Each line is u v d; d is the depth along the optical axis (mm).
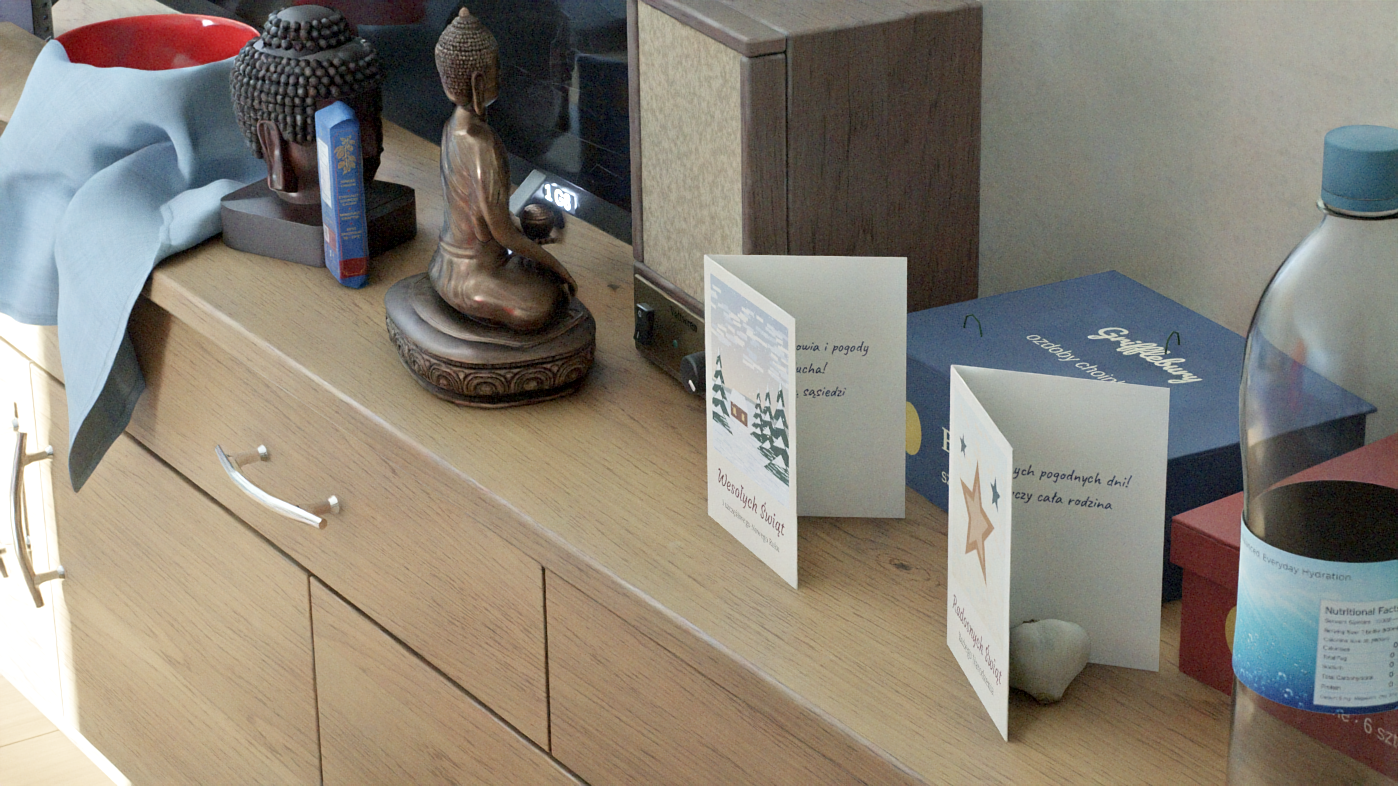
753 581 1738
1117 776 1541
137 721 2434
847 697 1617
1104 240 2114
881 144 1881
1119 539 1618
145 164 2296
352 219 2128
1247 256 2002
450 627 1958
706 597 1721
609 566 1757
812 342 1774
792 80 1840
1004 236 2202
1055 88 2122
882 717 1597
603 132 2040
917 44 1870
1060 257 2156
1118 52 2061
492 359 1938
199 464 2226
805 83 1845
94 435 2301
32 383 2462
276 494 2129
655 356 1995
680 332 1957
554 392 1969
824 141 1863
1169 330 1833
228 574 2226
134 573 2372
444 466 1885
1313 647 1353
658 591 1728
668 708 1758
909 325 1845
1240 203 1997
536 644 1870
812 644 1670
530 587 1861
